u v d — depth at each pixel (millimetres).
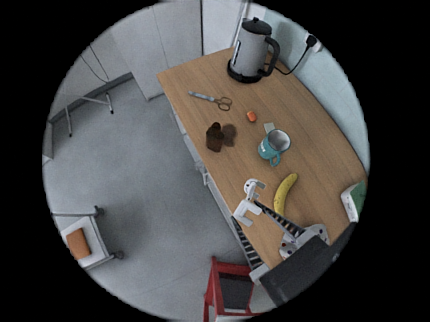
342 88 477
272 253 437
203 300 1103
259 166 524
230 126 573
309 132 564
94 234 1089
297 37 533
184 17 1035
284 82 644
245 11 693
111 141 1561
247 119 583
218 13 900
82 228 1100
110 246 1238
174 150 1519
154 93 1628
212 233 1278
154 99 1721
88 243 1064
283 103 607
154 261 1206
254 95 619
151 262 1203
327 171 515
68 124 1622
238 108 599
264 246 444
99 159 1499
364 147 485
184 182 1418
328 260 64
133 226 1297
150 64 1290
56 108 1534
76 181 1426
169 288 1135
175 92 628
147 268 1187
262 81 644
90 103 1735
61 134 1608
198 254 1226
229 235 1271
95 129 1612
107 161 1491
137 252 1228
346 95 474
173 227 1296
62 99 1502
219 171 520
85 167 1473
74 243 1016
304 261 132
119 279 1146
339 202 478
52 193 1380
